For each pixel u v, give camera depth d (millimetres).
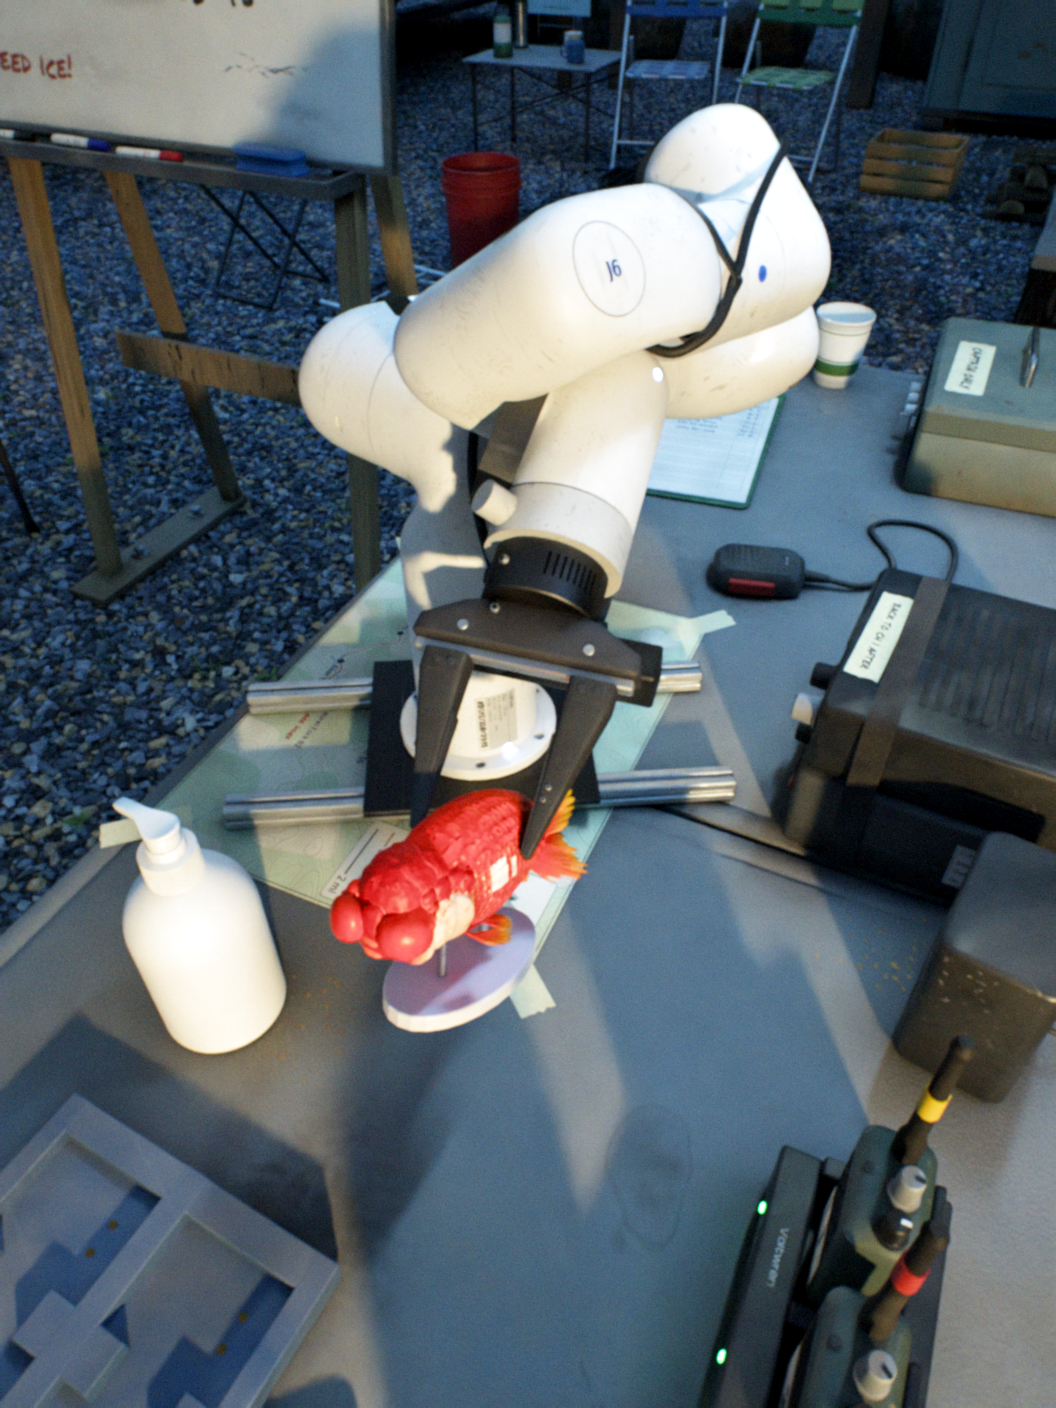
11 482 2371
